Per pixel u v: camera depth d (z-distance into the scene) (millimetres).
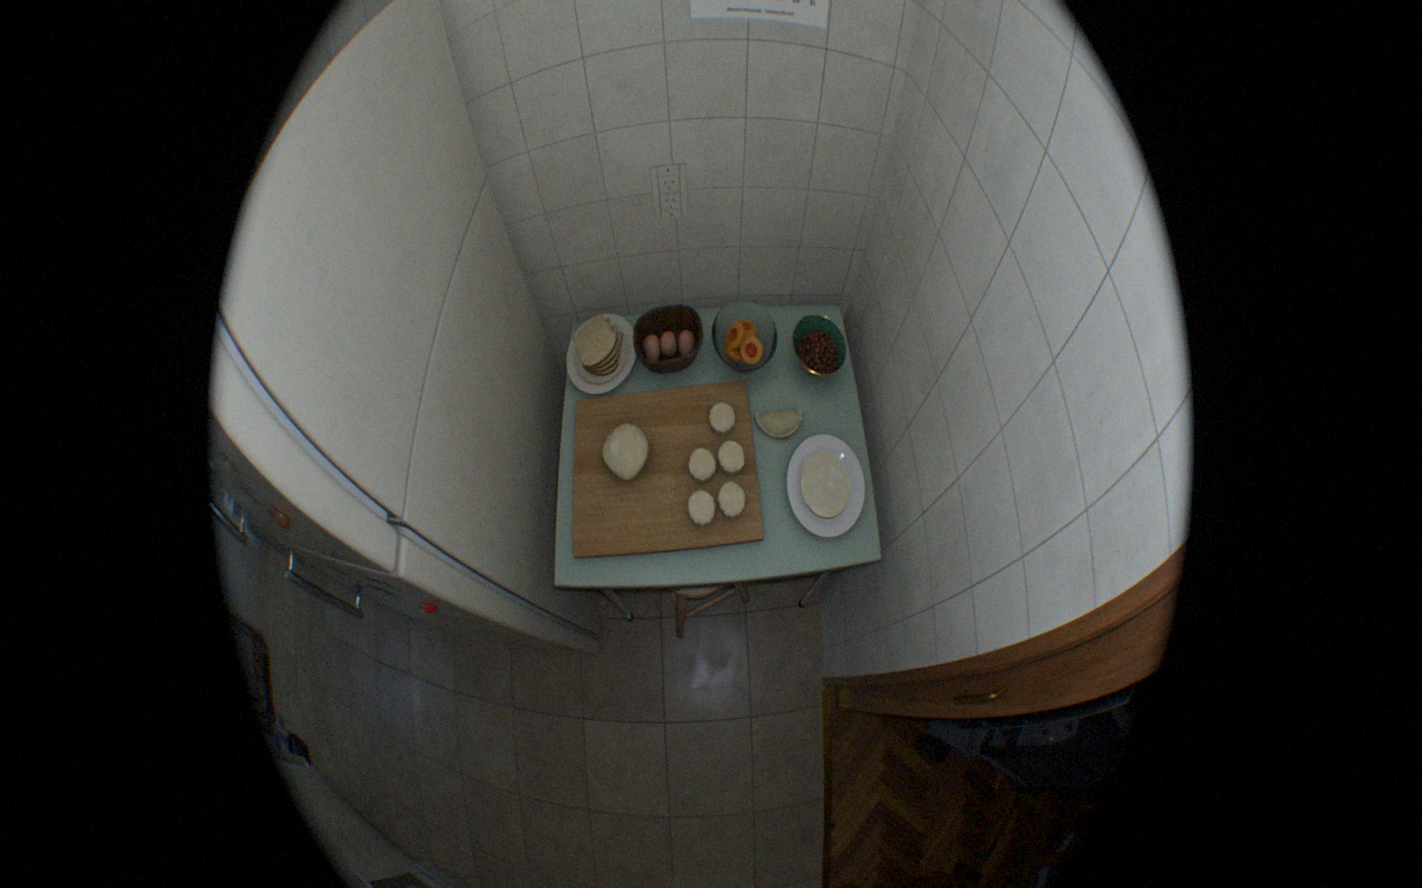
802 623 1535
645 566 886
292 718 1096
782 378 1026
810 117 688
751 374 1032
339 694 1307
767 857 1203
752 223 914
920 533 751
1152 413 143
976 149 421
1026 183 323
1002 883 845
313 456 268
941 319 631
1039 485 376
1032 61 213
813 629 1524
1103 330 225
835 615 1349
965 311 547
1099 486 247
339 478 319
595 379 1032
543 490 1053
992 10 242
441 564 544
